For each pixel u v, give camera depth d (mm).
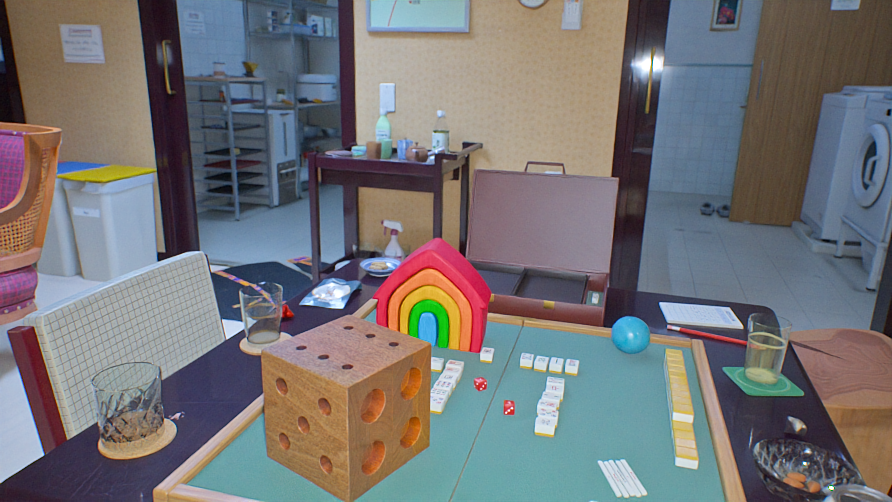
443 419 878
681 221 4622
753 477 790
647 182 2622
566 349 1107
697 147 5568
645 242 4042
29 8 3274
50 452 811
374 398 731
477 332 1071
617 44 2482
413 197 2906
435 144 2691
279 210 4694
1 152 2342
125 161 3345
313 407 708
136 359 1218
